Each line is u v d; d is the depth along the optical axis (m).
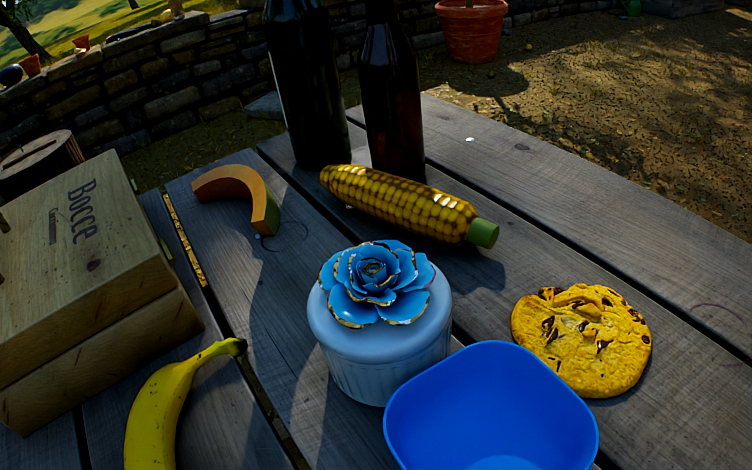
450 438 0.241
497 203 0.438
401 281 0.245
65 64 2.031
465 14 2.716
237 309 0.351
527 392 0.246
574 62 2.940
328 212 0.452
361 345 0.229
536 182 0.446
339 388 0.283
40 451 0.249
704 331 0.279
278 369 0.300
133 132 2.529
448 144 0.531
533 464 0.220
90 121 2.296
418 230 0.375
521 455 0.226
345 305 0.244
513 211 0.422
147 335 0.300
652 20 4.159
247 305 0.353
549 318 0.295
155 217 0.483
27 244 0.312
